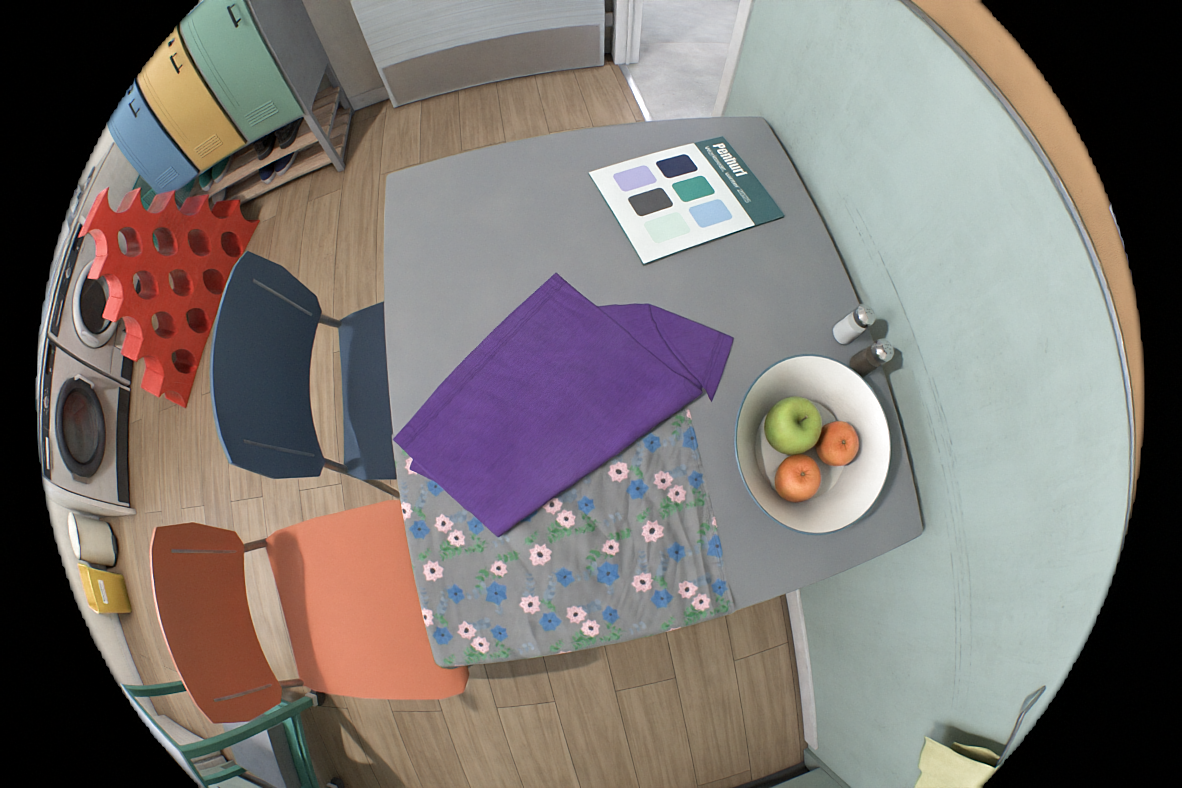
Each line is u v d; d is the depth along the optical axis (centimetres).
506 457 59.8
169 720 89.4
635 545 57.2
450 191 71.8
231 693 52.0
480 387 62.2
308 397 80.9
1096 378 22.5
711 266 67.3
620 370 62.7
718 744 109.9
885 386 62.2
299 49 111.1
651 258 67.0
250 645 65.3
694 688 115.7
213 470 132.8
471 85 175.0
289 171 160.9
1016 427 38.0
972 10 16.6
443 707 114.2
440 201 71.2
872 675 74.4
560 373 62.6
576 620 54.7
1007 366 38.6
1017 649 32.1
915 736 52.9
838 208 68.1
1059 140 16.7
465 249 68.6
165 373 124.0
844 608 88.7
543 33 154.1
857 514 52.0
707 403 61.9
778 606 121.6
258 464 60.2
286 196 164.0
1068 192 19.5
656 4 198.9
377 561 83.4
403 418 61.8
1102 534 19.1
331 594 82.2
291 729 89.9
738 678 116.0
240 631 64.5
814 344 64.0
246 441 59.4
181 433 136.5
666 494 58.8
